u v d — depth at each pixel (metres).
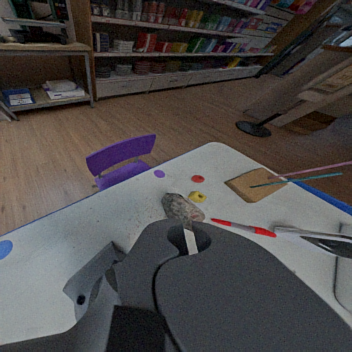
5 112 1.238
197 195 0.257
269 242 0.226
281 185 0.293
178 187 0.290
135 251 0.060
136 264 0.051
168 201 0.224
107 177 0.557
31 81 1.448
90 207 0.244
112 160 0.444
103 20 1.042
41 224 0.218
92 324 0.085
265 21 2.257
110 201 0.255
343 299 0.175
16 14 0.928
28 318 0.150
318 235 0.186
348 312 0.174
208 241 0.077
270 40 2.837
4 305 0.155
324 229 0.249
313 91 1.032
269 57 2.965
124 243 0.208
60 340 0.075
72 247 0.199
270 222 0.251
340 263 0.207
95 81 1.435
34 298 0.161
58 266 0.183
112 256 0.177
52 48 0.894
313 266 0.206
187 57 2.170
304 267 0.205
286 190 0.307
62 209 0.238
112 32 1.374
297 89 1.357
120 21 1.098
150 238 0.072
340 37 3.974
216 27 1.669
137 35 1.512
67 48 0.932
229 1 1.407
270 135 1.425
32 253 0.191
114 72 1.722
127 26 1.388
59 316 0.153
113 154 0.420
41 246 0.197
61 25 0.835
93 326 0.083
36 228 0.213
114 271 0.128
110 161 0.441
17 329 0.144
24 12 0.988
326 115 1.589
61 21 1.017
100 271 0.166
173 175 0.312
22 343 0.069
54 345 0.072
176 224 0.096
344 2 2.857
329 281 0.195
